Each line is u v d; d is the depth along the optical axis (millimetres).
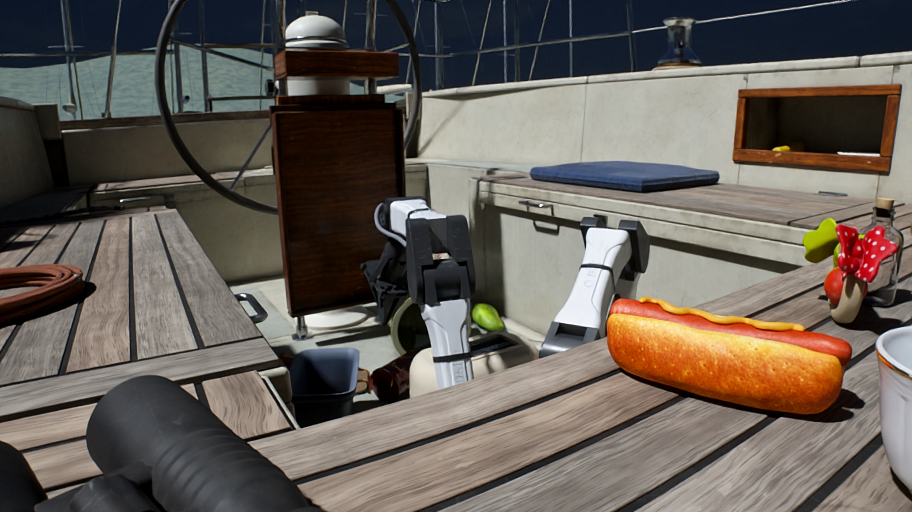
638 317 344
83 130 2081
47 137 1997
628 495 238
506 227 1635
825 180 1268
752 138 1493
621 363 353
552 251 1471
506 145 2348
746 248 963
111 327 467
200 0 2360
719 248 1014
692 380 313
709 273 1060
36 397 334
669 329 328
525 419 312
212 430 212
